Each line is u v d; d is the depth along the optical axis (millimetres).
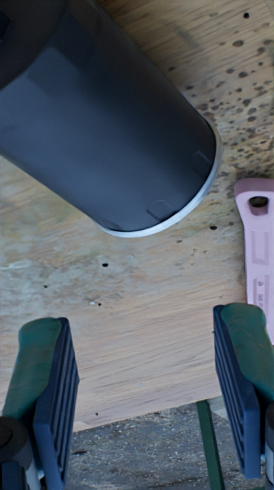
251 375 157
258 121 379
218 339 178
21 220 438
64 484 160
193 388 742
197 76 345
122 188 295
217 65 340
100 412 780
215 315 184
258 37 327
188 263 507
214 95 358
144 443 4018
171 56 332
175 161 298
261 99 364
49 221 442
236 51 333
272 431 142
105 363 657
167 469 4616
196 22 316
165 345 634
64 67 246
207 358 671
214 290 548
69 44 244
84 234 459
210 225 465
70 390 178
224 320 179
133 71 272
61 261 486
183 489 5205
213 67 341
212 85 351
